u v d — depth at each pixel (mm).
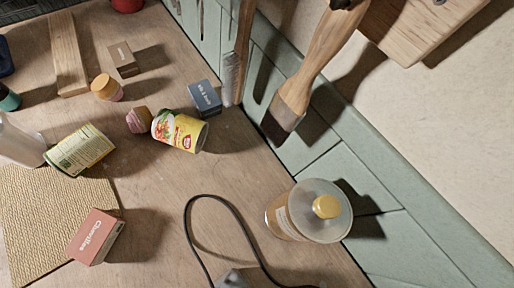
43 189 420
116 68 504
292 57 288
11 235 386
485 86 148
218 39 456
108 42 592
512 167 155
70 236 388
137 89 529
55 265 369
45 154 374
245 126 494
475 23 139
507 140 151
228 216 413
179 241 393
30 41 586
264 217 413
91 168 440
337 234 272
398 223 263
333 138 292
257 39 336
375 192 272
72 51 548
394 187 243
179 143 416
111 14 639
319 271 378
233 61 304
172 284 365
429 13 137
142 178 439
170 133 410
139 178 439
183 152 464
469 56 148
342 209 284
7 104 472
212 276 371
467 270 214
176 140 413
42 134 474
